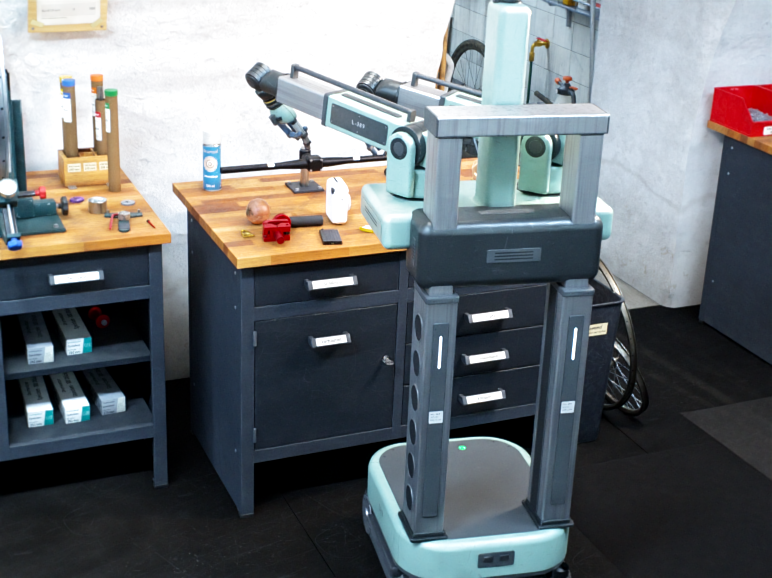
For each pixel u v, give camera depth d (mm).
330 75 4482
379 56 4517
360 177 4274
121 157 4329
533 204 3211
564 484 3383
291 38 4354
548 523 3416
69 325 3946
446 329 3129
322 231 3733
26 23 3961
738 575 3708
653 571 3708
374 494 3634
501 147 3125
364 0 4366
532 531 3399
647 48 5480
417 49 4567
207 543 3747
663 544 3841
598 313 4206
